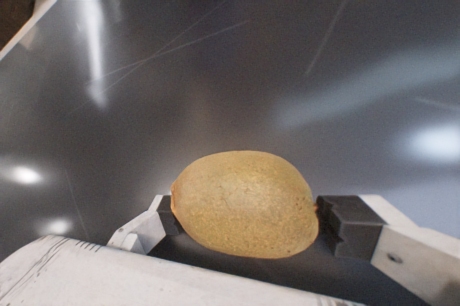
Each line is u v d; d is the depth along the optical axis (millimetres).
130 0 211
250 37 118
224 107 112
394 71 78
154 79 152
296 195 54
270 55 107
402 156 69
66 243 74
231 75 116
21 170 223
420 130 69
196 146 114
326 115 85
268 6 118
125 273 51
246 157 65
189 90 130
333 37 93
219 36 131
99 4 252
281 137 92
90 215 142
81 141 178
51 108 232
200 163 73
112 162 148
